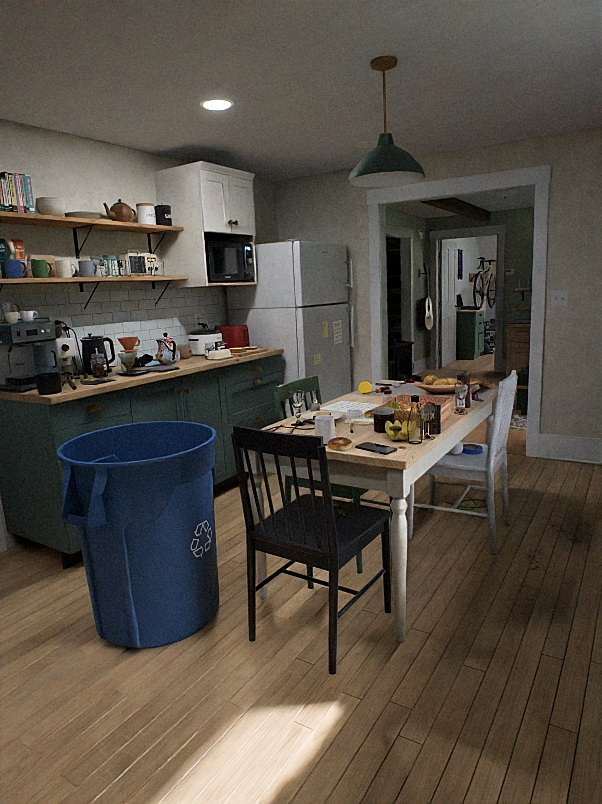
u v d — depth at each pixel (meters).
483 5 1.898
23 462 2.768
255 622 2.123
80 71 2.294
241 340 4.110
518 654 1.969
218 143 3.553
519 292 7.717
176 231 3.705
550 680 1.828
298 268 3.994
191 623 2.157
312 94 2.732
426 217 8.107
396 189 4.306
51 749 1.638
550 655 1.952
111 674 1.967
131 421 2.970
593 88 2.788
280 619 2.261
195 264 3.687
